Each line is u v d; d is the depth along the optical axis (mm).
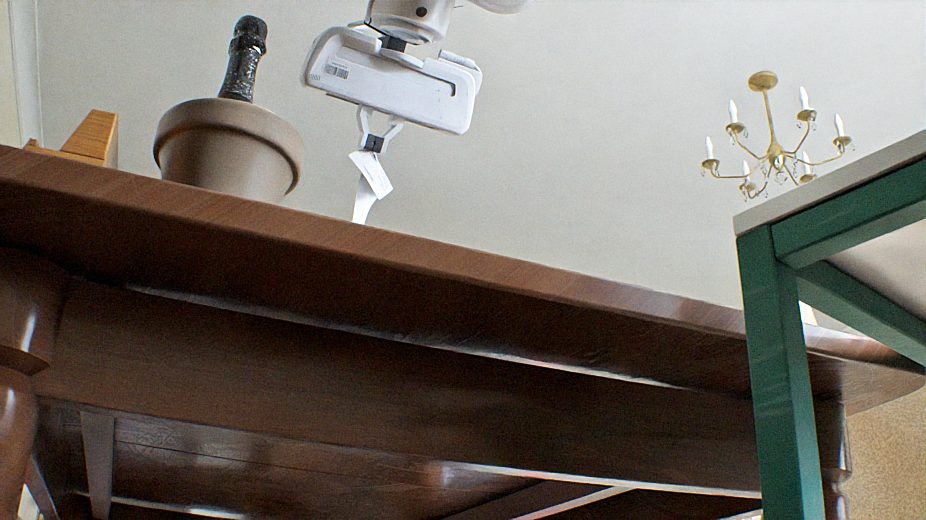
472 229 4388
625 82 3261
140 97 3416
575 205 4134
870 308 569
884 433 1122
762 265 498
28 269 509
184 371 551
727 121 3459
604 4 2875
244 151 576
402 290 559
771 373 469
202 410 546
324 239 514
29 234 502
